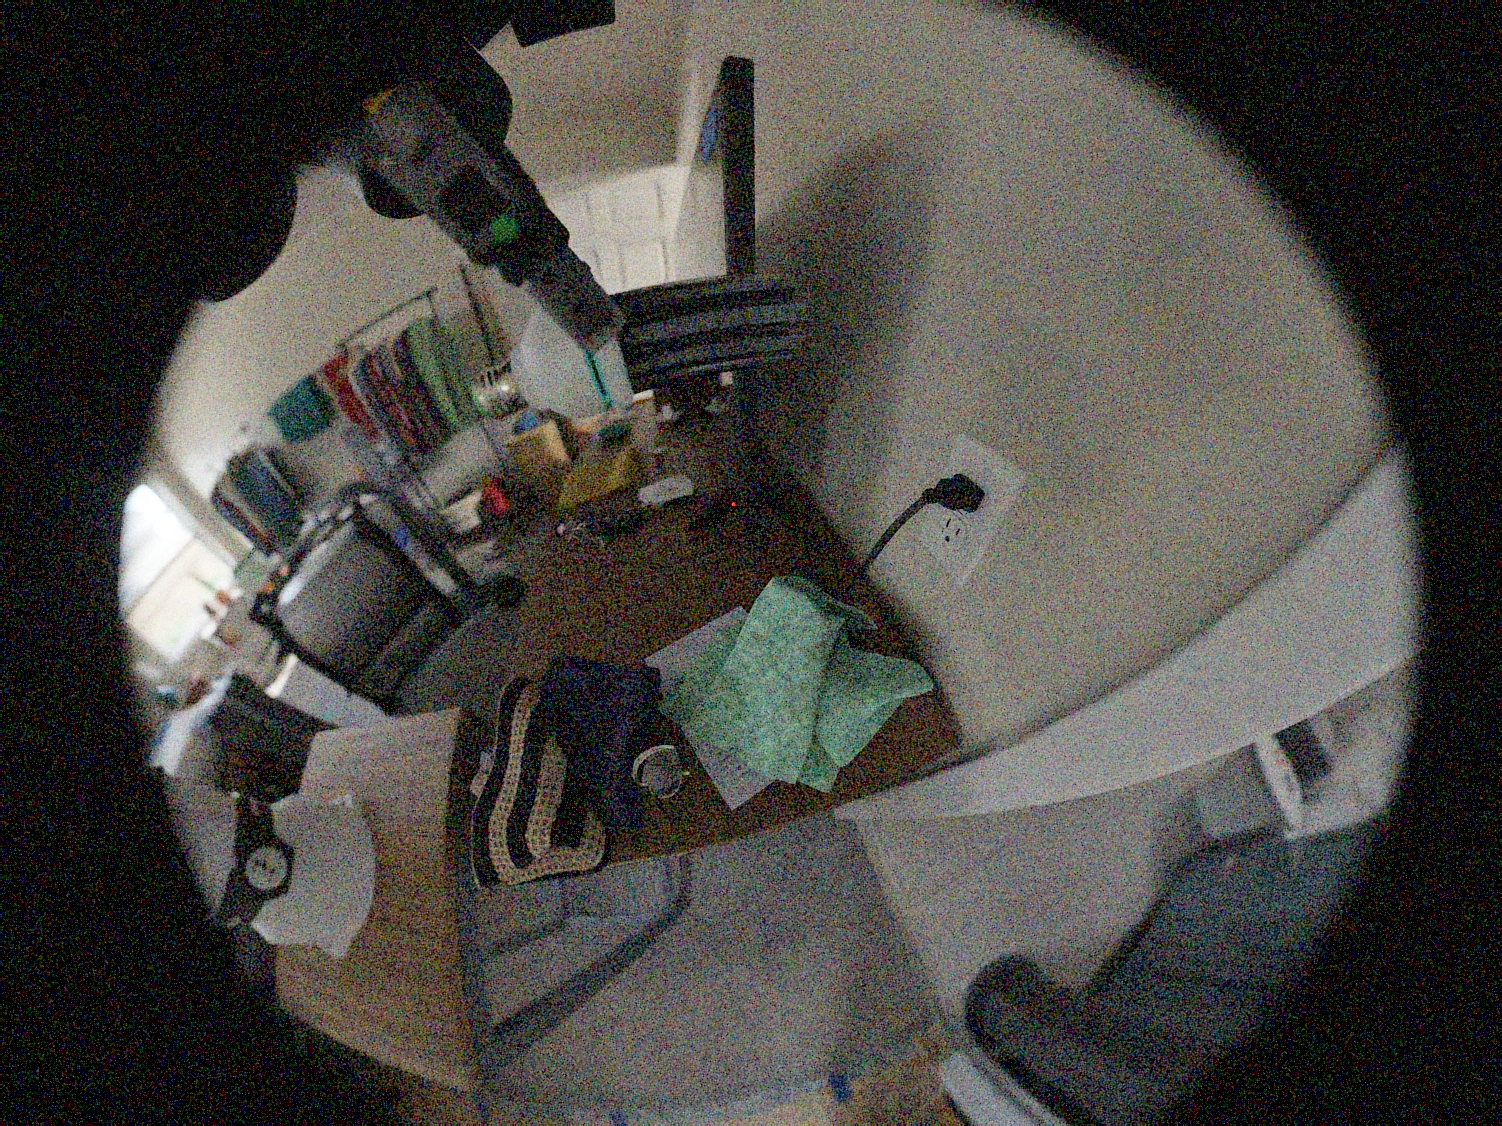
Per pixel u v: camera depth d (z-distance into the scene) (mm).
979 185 78
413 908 109
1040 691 177
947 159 79
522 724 217
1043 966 441
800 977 539
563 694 261
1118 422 90
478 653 1183
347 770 164
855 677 259
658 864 653
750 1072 335
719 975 538
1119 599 114
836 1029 426
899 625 355
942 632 280
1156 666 90
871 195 147
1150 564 94
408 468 1257
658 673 274
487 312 1012
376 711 897
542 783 187
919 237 139
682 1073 318
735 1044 396
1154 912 411
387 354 654
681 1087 285
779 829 832
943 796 294
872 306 223
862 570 240
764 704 260
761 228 344
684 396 830
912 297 177
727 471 384
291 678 854
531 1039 97
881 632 335
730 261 151
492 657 1175
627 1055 333
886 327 220
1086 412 104
